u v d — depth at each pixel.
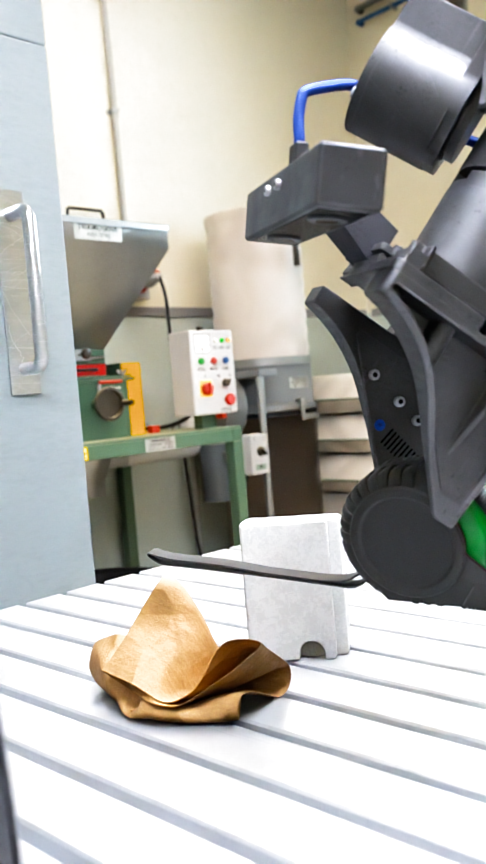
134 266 2.500
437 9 0.420
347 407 3.363
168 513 3.312
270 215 0.412
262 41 3.745
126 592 0.869
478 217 0.403
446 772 0.422
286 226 0.401
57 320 1.038
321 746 0.468
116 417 2.417
